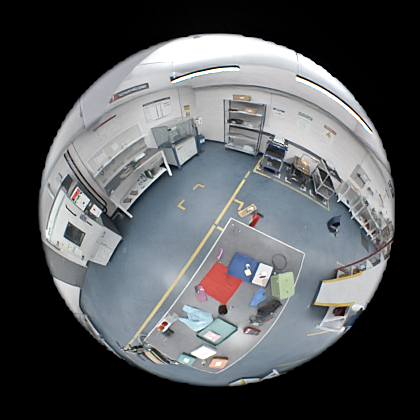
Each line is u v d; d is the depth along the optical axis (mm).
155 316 1033
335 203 2109
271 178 2597
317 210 2024
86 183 1093
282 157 2250
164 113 1994
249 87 1481
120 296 1105
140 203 2327
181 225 1991
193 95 2227
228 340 438
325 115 924
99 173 1324
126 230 1937
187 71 1177
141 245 1768
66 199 376
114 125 1081
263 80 1071
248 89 1575
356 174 1168
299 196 2267
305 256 1514
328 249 1472
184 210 2164
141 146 2041
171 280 1454
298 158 2212
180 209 2181
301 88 711
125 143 1539
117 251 1654
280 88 1067
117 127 1185
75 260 795
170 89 1498
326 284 923
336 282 706
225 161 3012
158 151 2028
